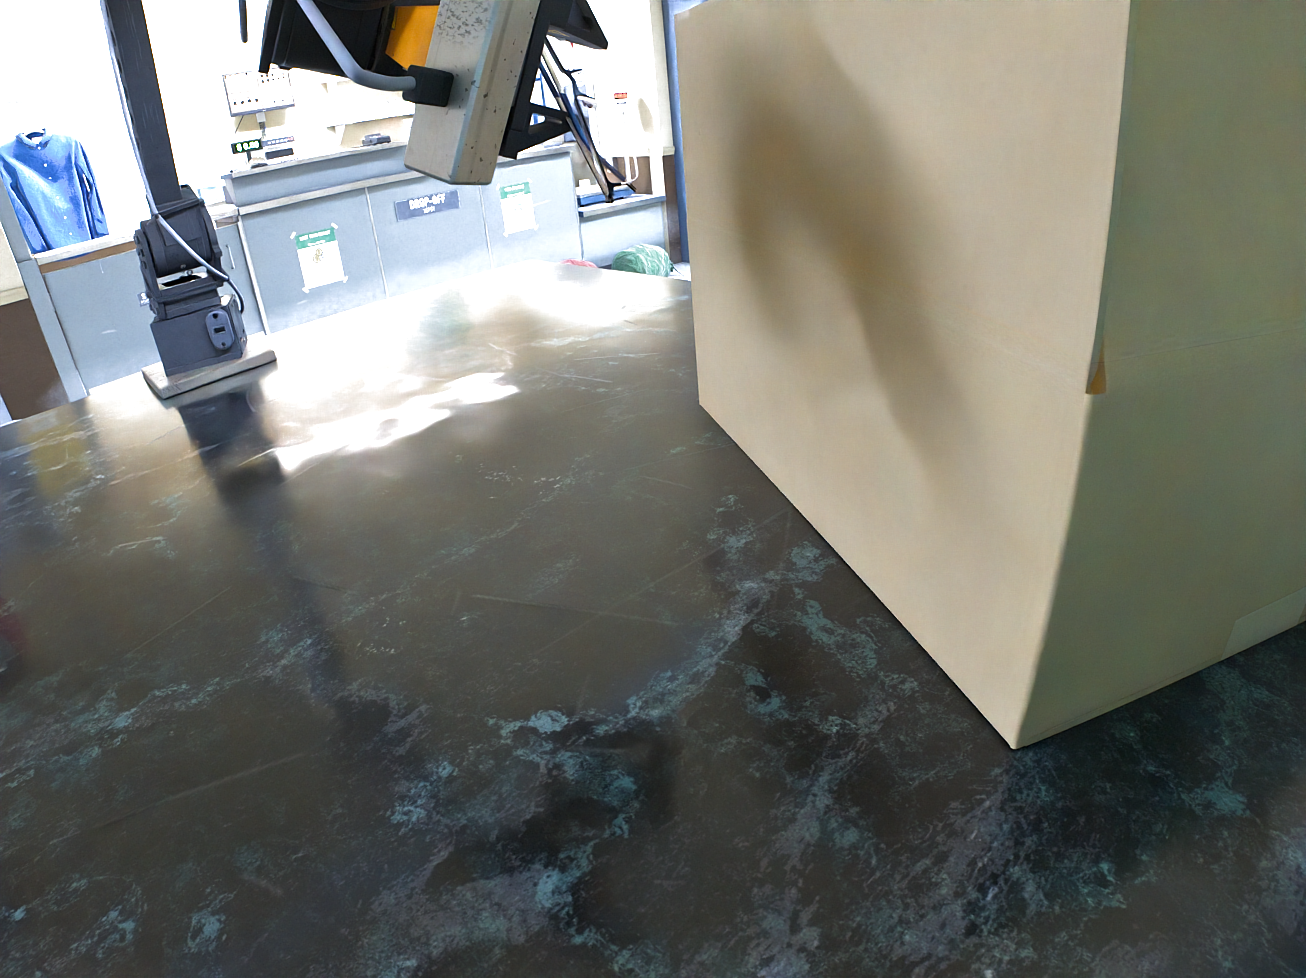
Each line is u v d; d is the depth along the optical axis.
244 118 4.944
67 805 0.282
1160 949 0.201
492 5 0.224
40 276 2.729
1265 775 0.250
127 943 0.226
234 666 0.365
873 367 0.334
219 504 0.535
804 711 0.314
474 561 0.439
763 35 0.360
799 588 0.391
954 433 0.283
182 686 0.352
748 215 0.435
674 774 0.290
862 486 0.369
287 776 0.297
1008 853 0.241
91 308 2.935
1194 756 0.264
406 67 0.275
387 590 0.418
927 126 0.254
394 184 3.787
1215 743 0.267
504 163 4.204
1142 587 0.260
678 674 0.341
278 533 0.487
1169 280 0.211
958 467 0.285
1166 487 0.239
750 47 0.379
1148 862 0.228
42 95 4.014
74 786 0.292
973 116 0.229
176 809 0.281
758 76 0.378
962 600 0.300
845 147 0.313
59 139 3.633
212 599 0.421
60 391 2.914
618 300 0.957
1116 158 0.179
